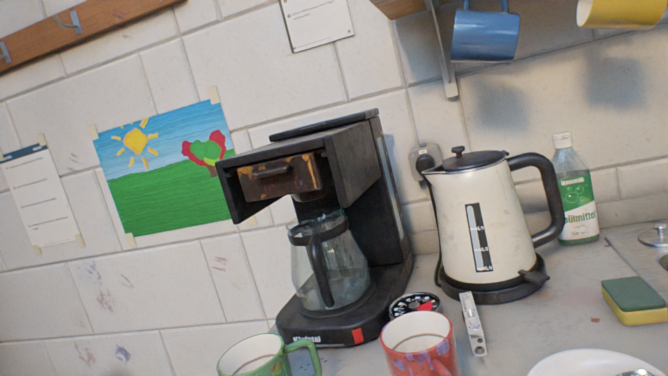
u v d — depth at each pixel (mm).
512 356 487
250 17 879
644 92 733
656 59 717
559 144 707
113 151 1041
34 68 1048
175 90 961
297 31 857
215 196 994
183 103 963
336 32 838
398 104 843
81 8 954
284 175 566
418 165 794
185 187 1010
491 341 525
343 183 540
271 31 874
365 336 581
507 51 581
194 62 933
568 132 702
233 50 904
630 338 466
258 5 870
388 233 735
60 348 1258
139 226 1072
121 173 1049
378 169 699
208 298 1070
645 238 672
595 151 773
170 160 1004
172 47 939
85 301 1185
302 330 601
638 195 771
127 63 978
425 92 825
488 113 805
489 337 534
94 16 950
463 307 563
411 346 472
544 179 641
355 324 578
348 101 871
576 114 767
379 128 752
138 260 1101
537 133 791
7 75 1076
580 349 442
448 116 824
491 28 574
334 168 536
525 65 771
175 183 1015
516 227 616
